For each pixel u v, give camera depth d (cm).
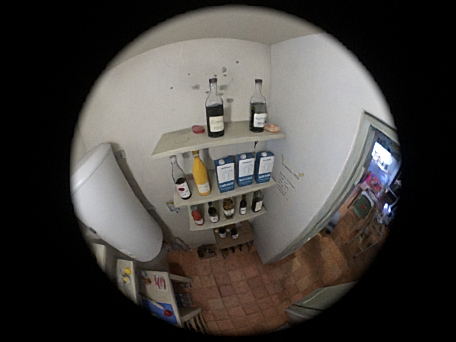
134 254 47.9
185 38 29.1
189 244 158.2
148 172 73.5
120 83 30.9
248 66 52.8
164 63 37.4
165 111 55.8
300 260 141.1
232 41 39.3
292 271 128.2
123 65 24.2
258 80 42.2
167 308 37.1
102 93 26.3
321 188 47.0
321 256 135.6
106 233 29.5
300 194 63.1
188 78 48.9
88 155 25.3
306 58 29.6
